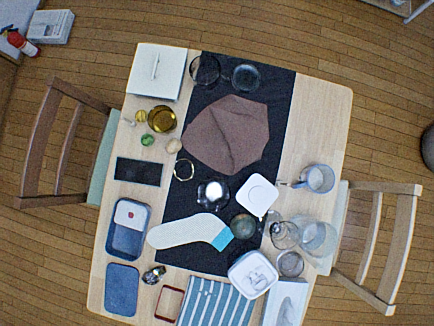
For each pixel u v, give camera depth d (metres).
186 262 0.809
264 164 0.820
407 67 1.543
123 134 0.824
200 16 1.552
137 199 0.817
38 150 0.773
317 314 1.490
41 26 1.472
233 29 1.549
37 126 0.741
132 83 0.750
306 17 1.553
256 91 0.827
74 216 1.511
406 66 1.545
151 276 0.756
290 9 1.555
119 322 1.488
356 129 1.528
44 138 0.788
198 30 1.549
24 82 1.541
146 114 0.825
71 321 1.487
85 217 1.511
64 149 0.909
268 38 1.547
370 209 1.512
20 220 1.509
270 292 0.756
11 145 1.526
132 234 0.811
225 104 0.814
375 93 1.536
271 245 0.812
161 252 0.810
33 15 1.475
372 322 1.486
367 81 1.539
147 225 0.792
